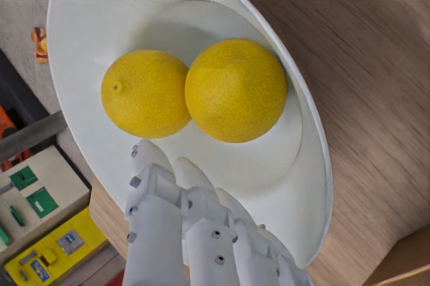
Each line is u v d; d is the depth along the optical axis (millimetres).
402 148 168
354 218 214
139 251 69
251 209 192
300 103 137
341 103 181
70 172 2900
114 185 233
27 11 2131
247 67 134
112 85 159
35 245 2606
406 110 158
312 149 136
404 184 177
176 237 78
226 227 98
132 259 69
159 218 79
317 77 184
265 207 182
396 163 175
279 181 179
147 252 69
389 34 146
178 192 94
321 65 179
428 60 139
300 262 131
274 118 154
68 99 214
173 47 215
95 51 200
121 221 535
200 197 102
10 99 2924
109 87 164
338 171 205
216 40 202
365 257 223
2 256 2414
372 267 223
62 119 957
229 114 144
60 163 2908
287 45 95
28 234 2504
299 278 109
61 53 192
